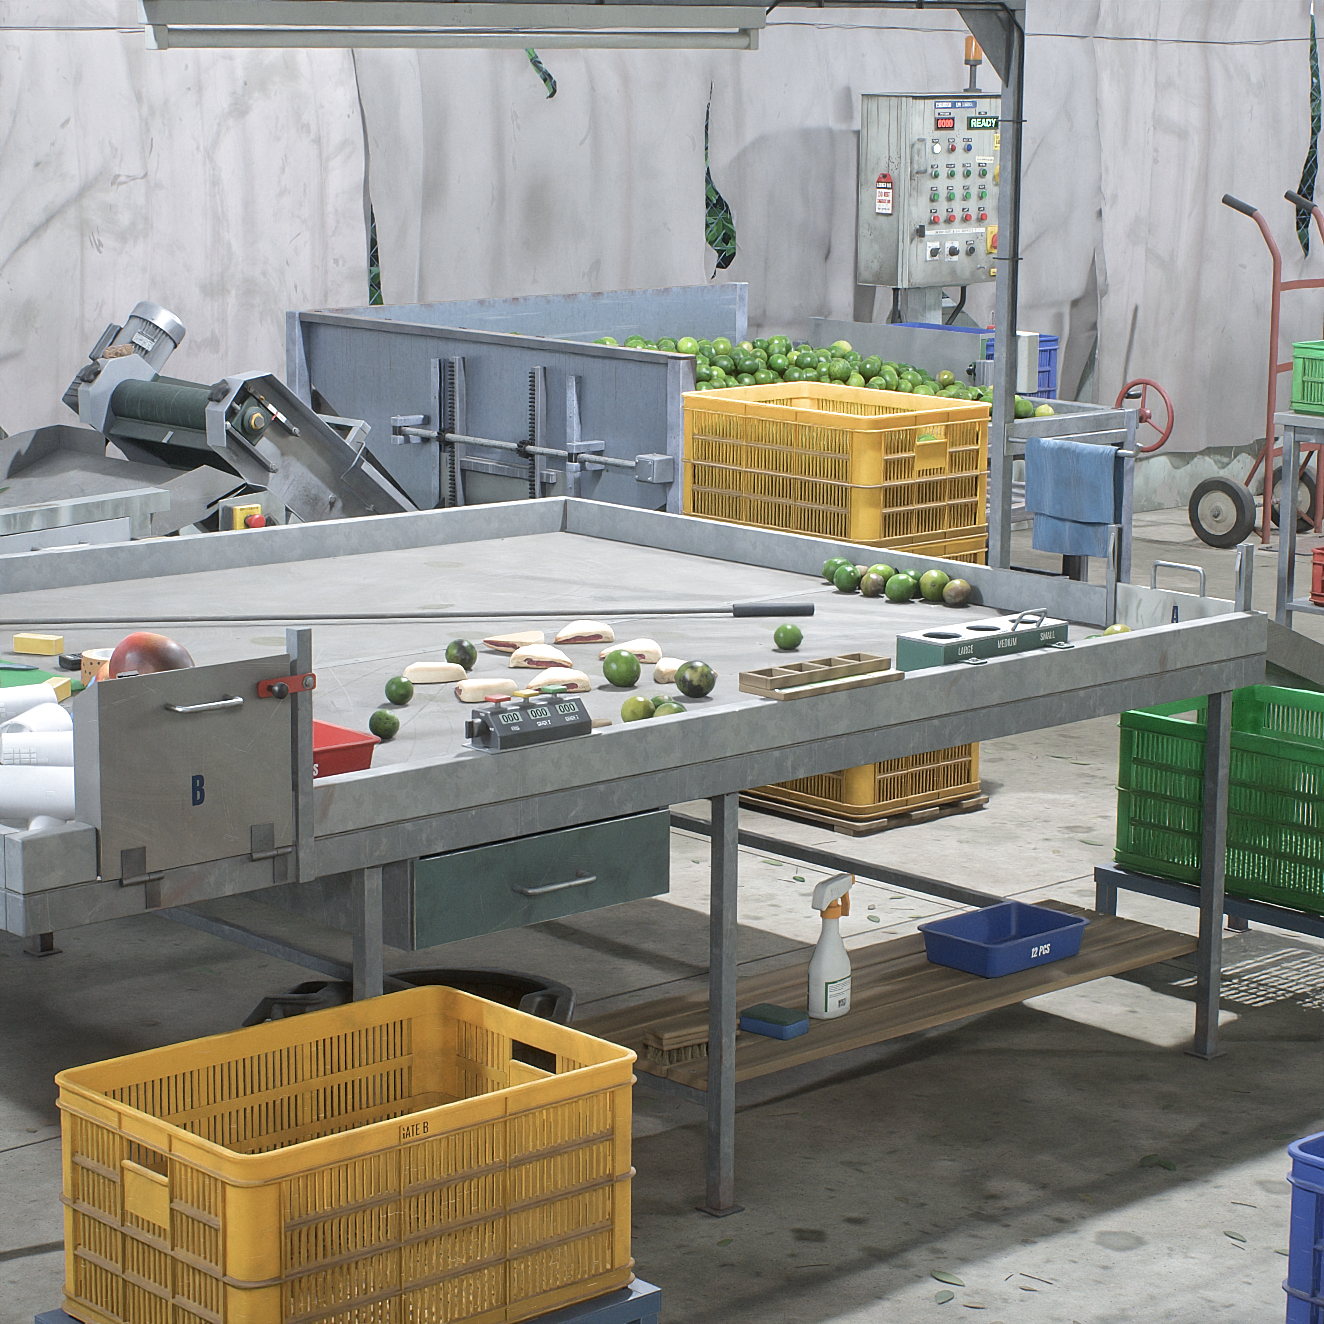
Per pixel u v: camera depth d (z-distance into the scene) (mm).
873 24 10955
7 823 4486
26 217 8847
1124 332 12062
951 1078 5726
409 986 5591
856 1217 5057
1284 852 6057
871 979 5590
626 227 10241
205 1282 3873
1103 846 7348
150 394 7920
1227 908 6141
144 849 4227
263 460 7735
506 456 8606
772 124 10653
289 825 4382
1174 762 6451
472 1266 4030
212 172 9242
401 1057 4435
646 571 6578
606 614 6050
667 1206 5096
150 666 4917
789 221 10762
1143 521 12143
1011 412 6183
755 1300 4725
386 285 9658
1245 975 6361
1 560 6240
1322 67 12647
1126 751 6298
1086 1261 4886
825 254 10907
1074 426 9033
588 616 6077
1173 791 6462
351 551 6742
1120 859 6341
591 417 8344
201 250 9257
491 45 5228
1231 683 5735
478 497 8683
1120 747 6313
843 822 7430
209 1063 4222
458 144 9799
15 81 8787
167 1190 3907
